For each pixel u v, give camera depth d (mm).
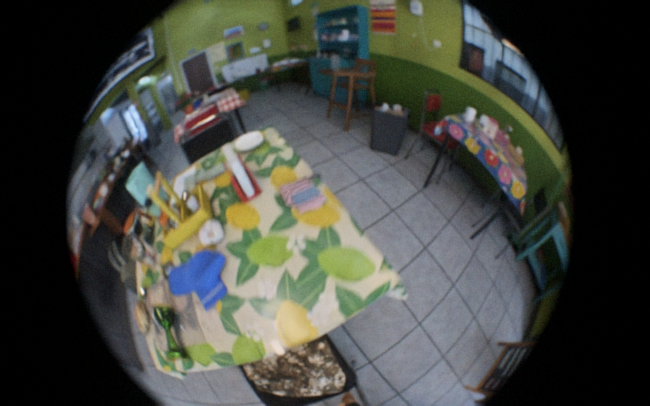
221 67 2728
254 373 365
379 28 1165
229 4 1074
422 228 1173
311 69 2490
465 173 1512
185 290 294
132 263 719
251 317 279
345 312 282
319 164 1637
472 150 742
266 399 292
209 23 1337
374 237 1170
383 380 573
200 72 2502
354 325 839
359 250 355
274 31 2548
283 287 318
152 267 316
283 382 353
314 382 347
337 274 329
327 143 1843
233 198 463
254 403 457
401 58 1343
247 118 2570
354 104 2392
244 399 467
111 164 968
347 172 1552
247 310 287
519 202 482
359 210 1308
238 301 298
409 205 1303
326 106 2538
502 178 583
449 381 399
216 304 290
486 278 818
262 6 1610
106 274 529
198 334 237
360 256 347
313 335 258
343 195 1400
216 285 310
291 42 2902
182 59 1777
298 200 430
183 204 407
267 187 476
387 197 1363
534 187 567
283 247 370
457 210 1232
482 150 666
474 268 901
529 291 490
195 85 2707
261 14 1861
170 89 5391
